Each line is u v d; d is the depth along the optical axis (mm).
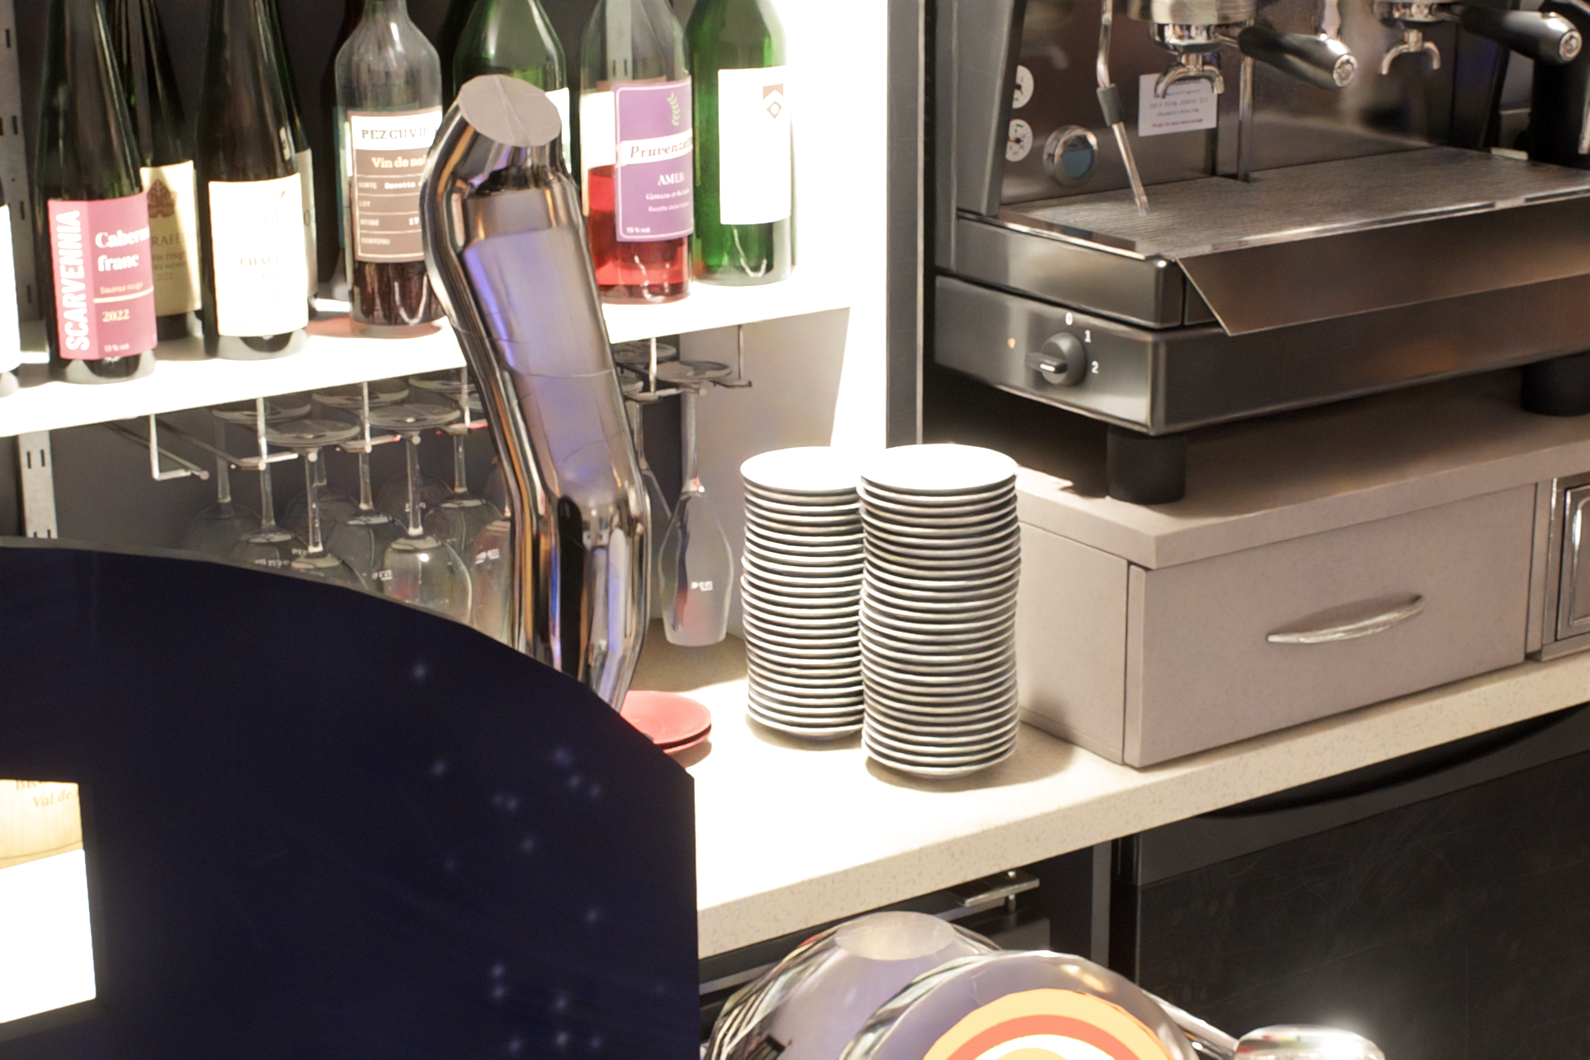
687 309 2243
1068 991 554
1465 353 2350
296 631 401
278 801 406
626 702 2340
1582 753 2556
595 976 444
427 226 648
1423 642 2392
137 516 2309
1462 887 2504
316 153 2324
